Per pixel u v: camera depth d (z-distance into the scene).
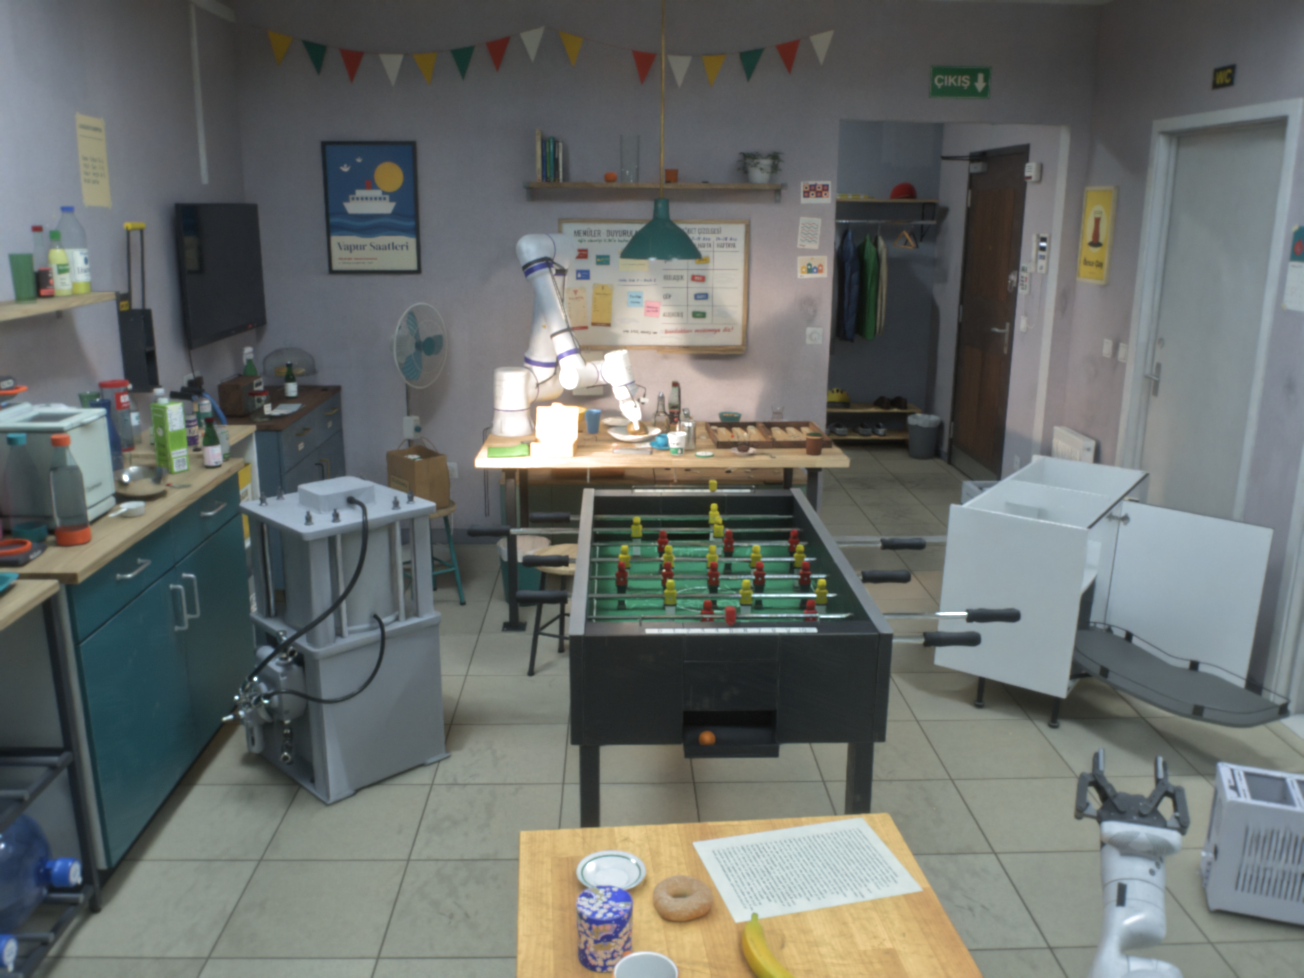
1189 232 4.509
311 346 5.450
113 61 3.840
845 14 5.113
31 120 3.293
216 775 3.373
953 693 3.984
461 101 5.169
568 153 5.244
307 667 3.162
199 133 4.641
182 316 4.492
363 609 3.223
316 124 5.178
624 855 1.670
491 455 4.350
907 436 7.927
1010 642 3.727
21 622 2.536
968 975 1.428
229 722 3.723
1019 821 3.144
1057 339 5.540
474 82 5.149
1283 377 3.744
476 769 3.428
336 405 5.386
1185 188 4.537
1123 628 3.959
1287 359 3.720
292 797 3.252
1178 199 4.596
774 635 2.261
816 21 5.118
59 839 2.686
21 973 2.319
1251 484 3.941
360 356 5.469
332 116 5.170
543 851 1.706
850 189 7.760
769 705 2.301
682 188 5.197
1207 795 3.279
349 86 5.138
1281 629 3.738
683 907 1.533
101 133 3.754
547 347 4.793
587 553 2.769
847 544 3.059
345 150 5.199
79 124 3.596
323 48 5.078
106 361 3.810
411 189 5.255
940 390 7.780
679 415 4.820
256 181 5.237
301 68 5.110
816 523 3.044
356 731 3.239
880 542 3.063
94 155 3.705
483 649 4.362
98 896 2.691
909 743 3.609
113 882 2.824
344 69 5.117
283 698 3.173
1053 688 3.671
